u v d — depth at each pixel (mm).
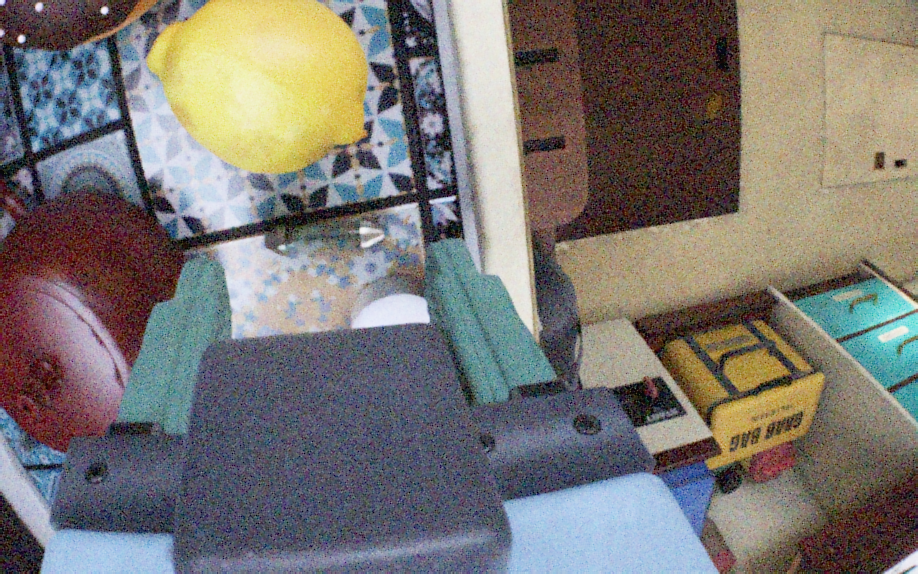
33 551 238
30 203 169
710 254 1228
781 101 1084
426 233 204
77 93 157
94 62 153
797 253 1270
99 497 66
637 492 75
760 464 1154
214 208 186
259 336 68
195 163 178
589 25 968
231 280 199
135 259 159
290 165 144
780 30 1009
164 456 75
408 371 64
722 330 1253
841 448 1020
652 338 1254
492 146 177
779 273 1287
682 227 1186
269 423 55
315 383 61
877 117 1132
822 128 1127
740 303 1260
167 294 168
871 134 1152
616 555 66
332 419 56
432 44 175
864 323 1080
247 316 206
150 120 168
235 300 202
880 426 878
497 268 196
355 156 187
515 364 115
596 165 1094
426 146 189
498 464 80
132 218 168
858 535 620
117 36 152
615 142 1079
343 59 133
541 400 92
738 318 1273
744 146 1121
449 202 199
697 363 1161
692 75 1036
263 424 55
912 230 1316
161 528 64
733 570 1024
